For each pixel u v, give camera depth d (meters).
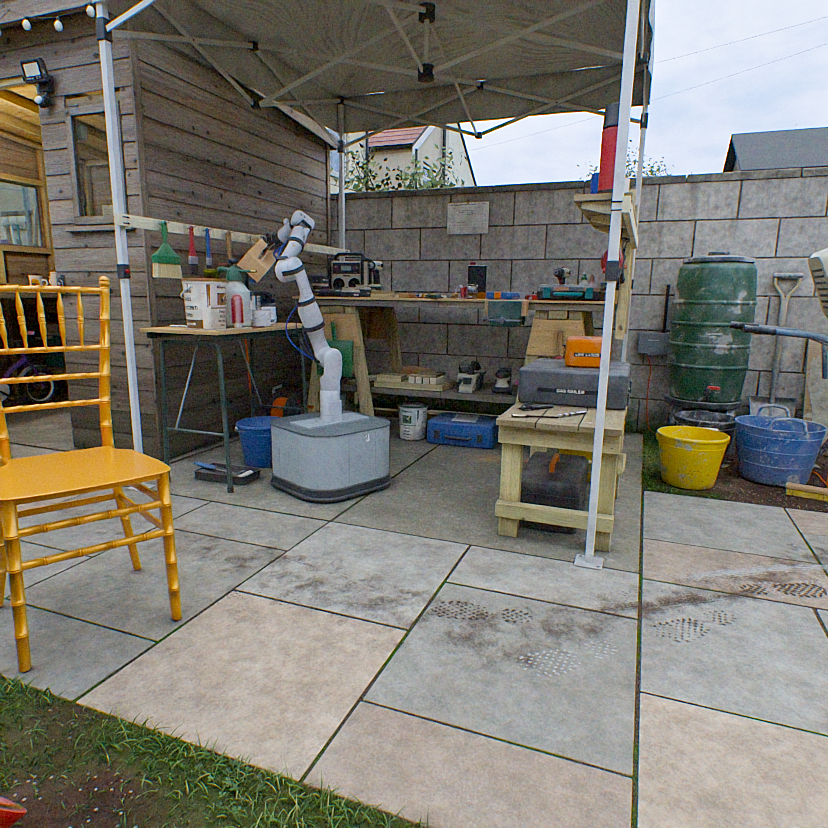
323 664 1.437
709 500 2.642
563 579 1.882
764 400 3.624
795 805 1.055
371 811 1.030
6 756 1.143
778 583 1.873
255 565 1.952
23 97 3.830
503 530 2.216
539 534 2.237
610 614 1.685
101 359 1.727
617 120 1.778
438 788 1.078
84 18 2.772
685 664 1.457
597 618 1.660
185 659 1.448
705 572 1.947
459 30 3.305
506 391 3.405
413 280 4.353
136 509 1.495
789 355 3.573
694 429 2.974
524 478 2.265
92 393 3.199
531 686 1.367
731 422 3.106
